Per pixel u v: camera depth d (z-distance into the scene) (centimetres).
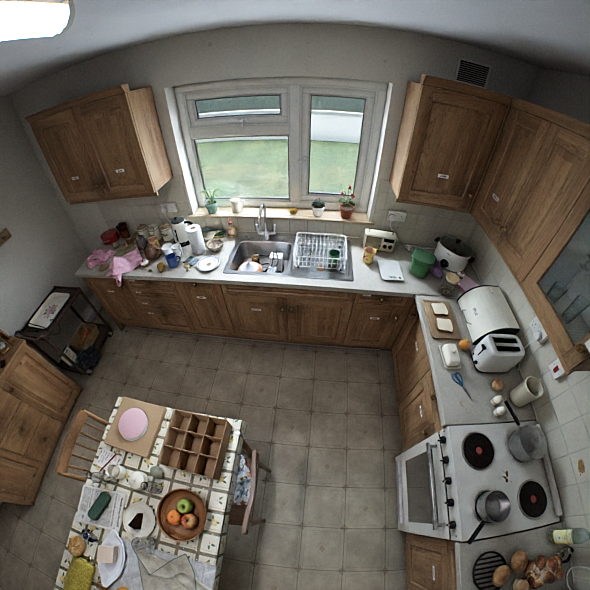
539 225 93.7
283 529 152.3
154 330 265.3
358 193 204.3
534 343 124.2
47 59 75.8
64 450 105.0
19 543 116.1
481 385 129.1
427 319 159.9
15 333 164.4
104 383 221.5
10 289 164.3
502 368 128.5
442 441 114.1
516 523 80.5
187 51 119.2
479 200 142.7
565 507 78.0
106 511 97.0
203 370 236.2
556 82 88.6
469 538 75.1
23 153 152.7
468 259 180.5
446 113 112.6
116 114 123.5
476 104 105.1
